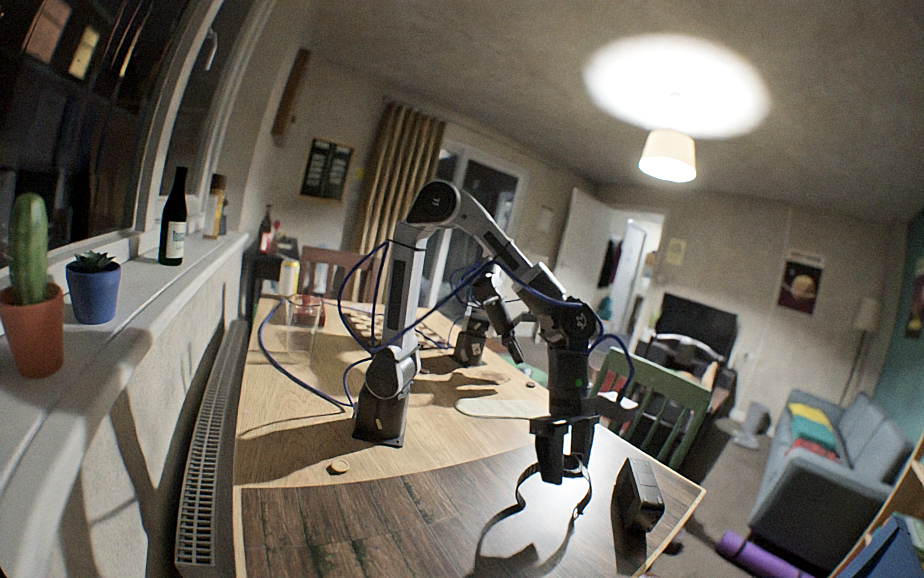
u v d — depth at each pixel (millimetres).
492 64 1873
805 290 1998
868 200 1228
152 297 325
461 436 554
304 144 2253
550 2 1129
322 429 461
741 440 1846
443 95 2573
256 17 811
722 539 845
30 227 77
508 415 661
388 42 1761
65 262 194
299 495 310
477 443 542
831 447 898
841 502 484
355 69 2233
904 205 882
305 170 2303
